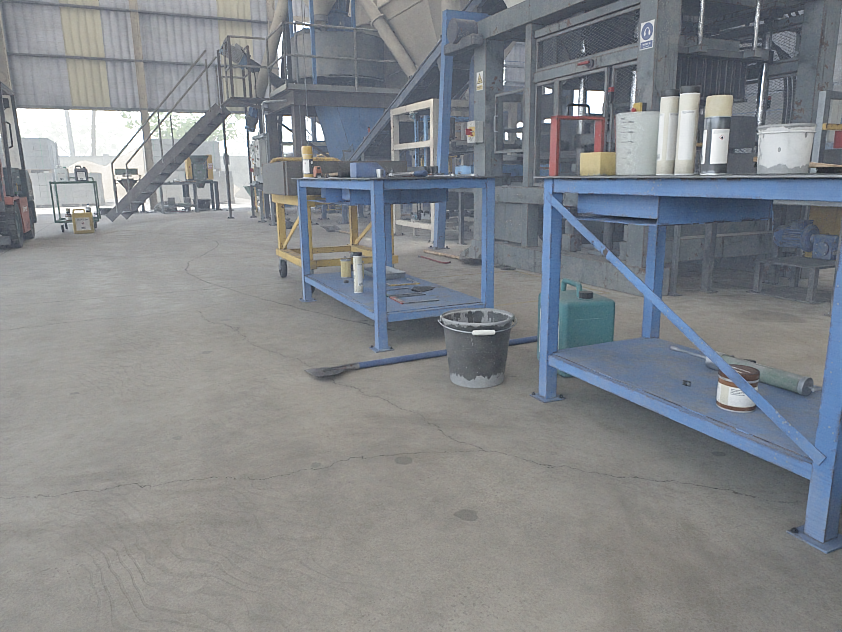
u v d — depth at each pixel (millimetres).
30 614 1274
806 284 4833
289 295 4659
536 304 4224
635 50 4342
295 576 1384
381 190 2999
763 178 1519
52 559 1457
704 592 1314
